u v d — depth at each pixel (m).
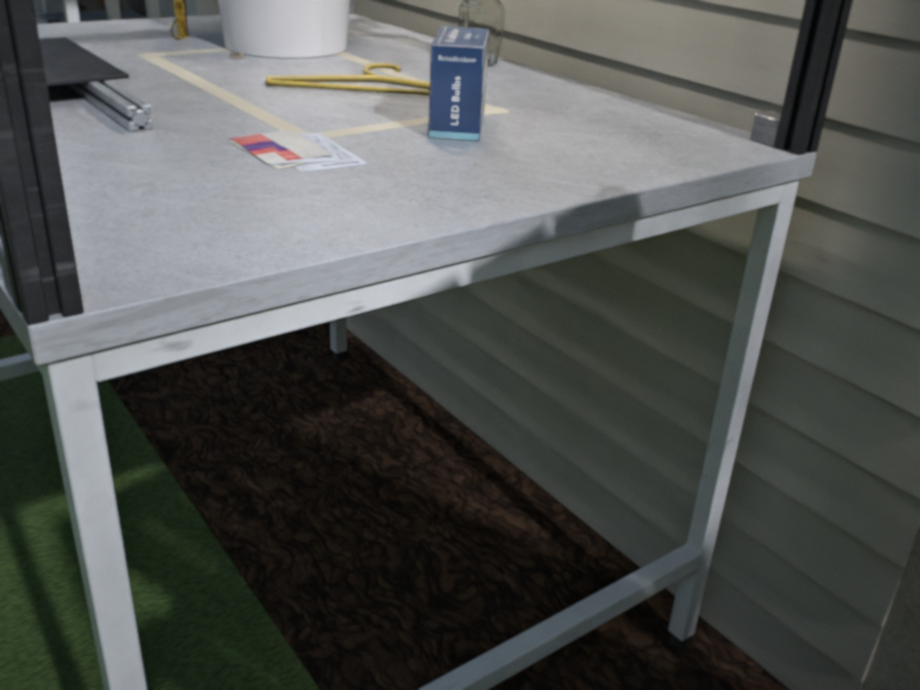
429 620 1.609
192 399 2.211
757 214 1.223
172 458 1.995
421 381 2.296
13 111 0.600
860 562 1.340
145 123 1.110
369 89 1.338
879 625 1.333
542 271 1.787
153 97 1.259
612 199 0.975
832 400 1.312
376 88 1.337
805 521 1.406
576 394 1.794
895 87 1.126
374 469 1.996
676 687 1.504
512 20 1.681
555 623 1.323
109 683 0.849
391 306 2.335
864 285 1.223
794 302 1.325
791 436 1.390
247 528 1.803
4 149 0.597
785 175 1.153
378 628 1.587
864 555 1.332
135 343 0.722
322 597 1.646
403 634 1.577
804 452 1.376
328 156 1.048
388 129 1.171
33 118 0.600
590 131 1.211
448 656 1.539
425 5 1.893
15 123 0.603
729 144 1.187
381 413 2.196
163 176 0.964
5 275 0.695
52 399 0.709
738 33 1.294
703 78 1.358
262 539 1.776
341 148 1.084
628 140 1.181
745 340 1.292
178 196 0.912
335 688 1.469
